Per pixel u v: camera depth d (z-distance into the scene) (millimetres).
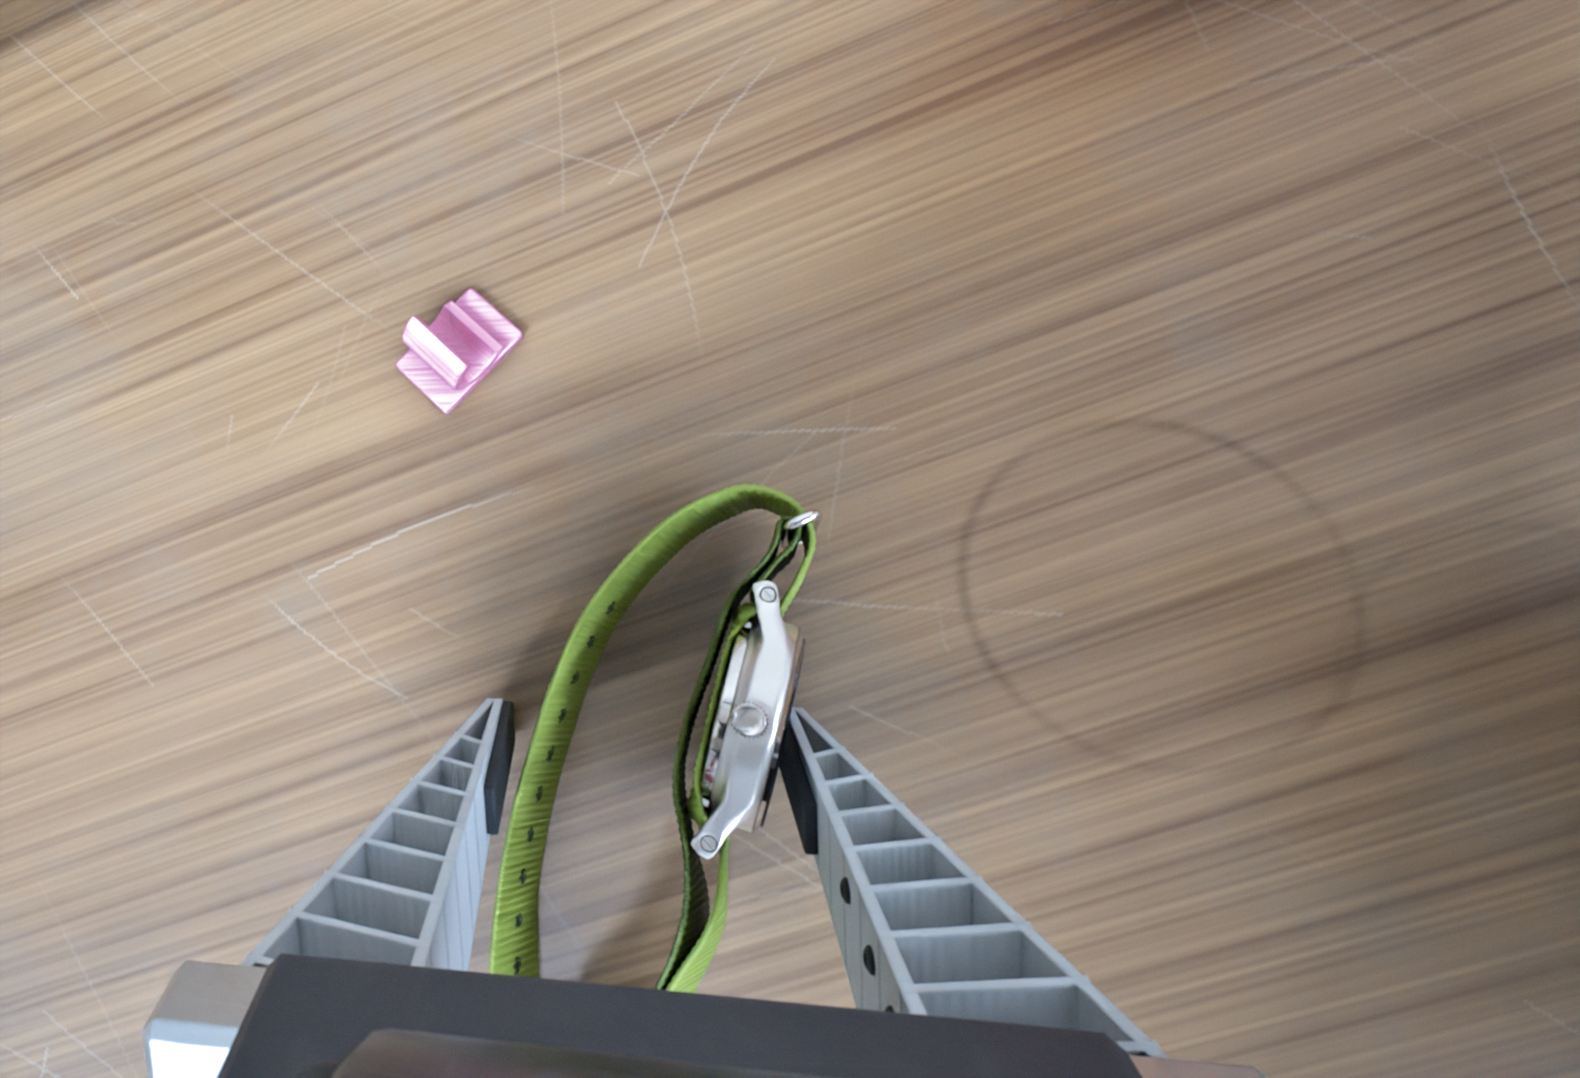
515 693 206
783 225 215
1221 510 184
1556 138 185
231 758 217
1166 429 189
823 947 184
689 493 207
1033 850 179
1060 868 178
